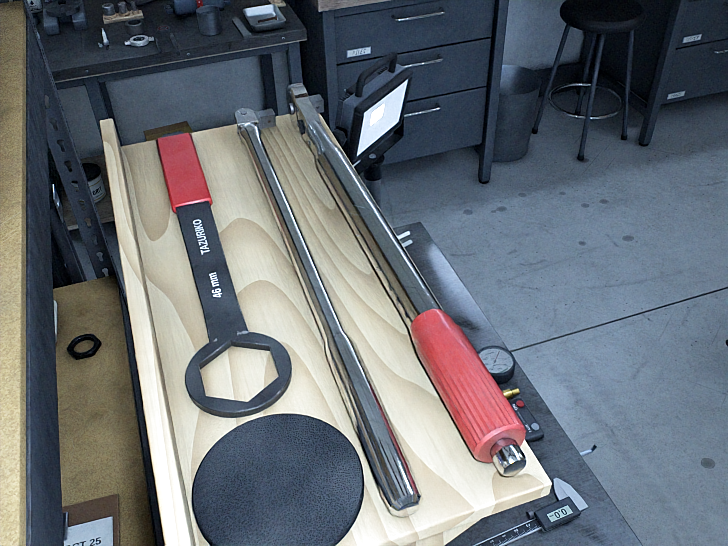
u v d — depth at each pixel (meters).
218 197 0.616
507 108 3.009
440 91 2.737
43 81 0.967
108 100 2.840
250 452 0.413
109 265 1.307
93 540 0.924
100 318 1.234
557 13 3.370
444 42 2.612
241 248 0.563
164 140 0.671
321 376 0.464
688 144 3.267
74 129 2.939
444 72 2.691
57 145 1.136
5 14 0.952
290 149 0.670
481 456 0.401
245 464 0.407
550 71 3.484
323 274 0.538
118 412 1.082
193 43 2.305
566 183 3.062
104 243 1.275
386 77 1.441
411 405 0.445
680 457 2.041
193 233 0.568
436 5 2.511
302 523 0.379
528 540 0.967
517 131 3.093
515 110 3.016
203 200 0.600
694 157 3.186
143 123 3.022
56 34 2.385
